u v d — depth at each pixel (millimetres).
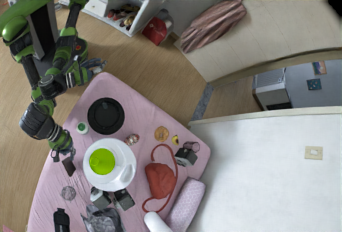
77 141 622
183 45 1343
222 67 1364
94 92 645
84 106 627
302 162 445
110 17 1003
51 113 448
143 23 1186
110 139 569
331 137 304
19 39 241
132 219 763
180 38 1339
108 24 1103
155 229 649
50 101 465
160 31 1139
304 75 1707
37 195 516
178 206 801
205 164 1007
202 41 1199
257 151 735
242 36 881
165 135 812
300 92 2175
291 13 322
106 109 672
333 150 280
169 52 1464
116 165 583
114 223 641
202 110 1701
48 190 547
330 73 960
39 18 331
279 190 506
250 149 788
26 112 245
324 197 259
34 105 260
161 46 1412
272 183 560
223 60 1273
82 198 634
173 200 889
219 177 898
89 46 1054
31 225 474
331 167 272
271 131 696
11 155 770
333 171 254
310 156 407
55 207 560
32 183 882
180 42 1394
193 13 1023
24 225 784
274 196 515
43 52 632
